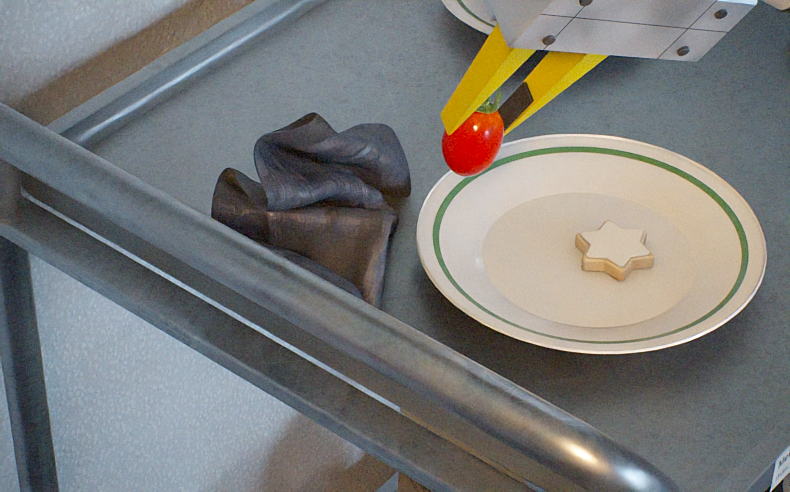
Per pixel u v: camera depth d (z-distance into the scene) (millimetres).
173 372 1456
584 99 1219
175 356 1449
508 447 969
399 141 1142
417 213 1128
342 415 1012
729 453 983
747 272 1065
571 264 1088
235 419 1552
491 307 1045
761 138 1190
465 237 1097
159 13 1271
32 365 1206
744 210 1104
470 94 976
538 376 1024
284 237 1077
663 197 1128
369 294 1058
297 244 1076
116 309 1368
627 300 1065
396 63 1246
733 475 949
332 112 1204
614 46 925
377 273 1059
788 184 1155
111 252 1110
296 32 1272
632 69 1245
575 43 911
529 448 849
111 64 1254
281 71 1237
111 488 1455
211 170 1157
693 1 911
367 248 1060
